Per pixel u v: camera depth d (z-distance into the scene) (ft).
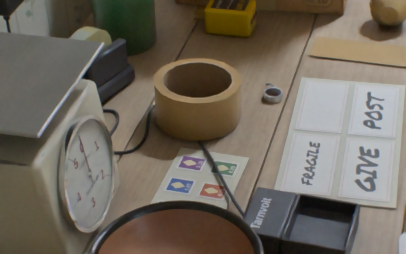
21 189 2.510
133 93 3.475
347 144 3.131
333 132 3.192
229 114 3.181
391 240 2.742
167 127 3.204
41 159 2.483
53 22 3.848
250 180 3.009
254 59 3.639
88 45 2.723
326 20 3.874
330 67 3.564
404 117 3.263
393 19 3.715
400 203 2.879
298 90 3.425
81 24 4.146
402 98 3.349
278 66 3.587
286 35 3.785
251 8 3.752
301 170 3.024
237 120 3.254
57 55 2.683
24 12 3.572
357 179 2.972
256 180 3.017
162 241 2.609
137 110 3.379
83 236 2.731
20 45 2.742
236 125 3.253
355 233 2.745
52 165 2.533
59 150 2.571
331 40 3.721
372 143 3.129
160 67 3.622
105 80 3.386
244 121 3.289
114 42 3.411
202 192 2.954
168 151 3.161
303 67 3.573
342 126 3.222
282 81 3.496
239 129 3.250
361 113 3.279
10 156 2.488
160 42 3.785
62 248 2.617
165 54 3.703
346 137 3.167
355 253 2.703
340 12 3.896
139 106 3.400
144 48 3.710
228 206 2.906
